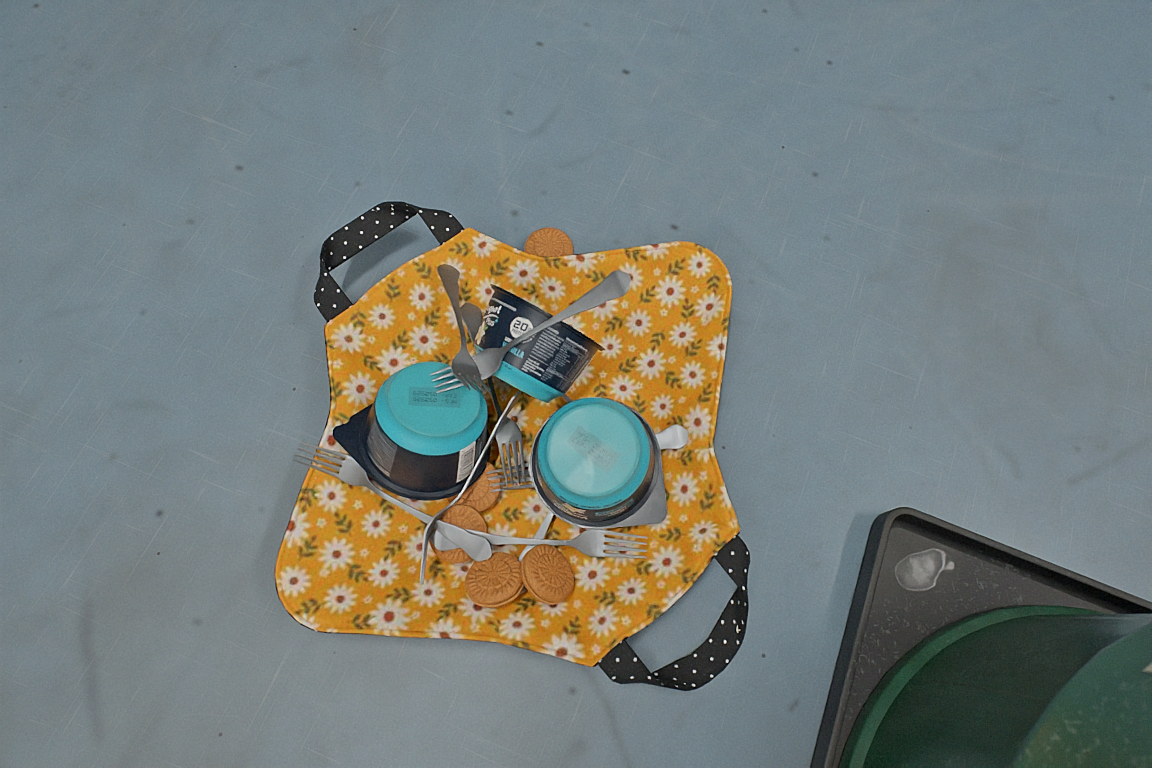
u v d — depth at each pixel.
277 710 0.502
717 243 0.648
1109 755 0.301
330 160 0.660
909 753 0.435
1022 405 0.607
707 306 0.584
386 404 0.488
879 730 0.484
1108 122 0.717
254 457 0.562
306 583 0.494
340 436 0.524
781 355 0.613
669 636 0.531
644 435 0.500
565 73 0.707
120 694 0.501
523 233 0.642
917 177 0.683
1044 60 0.741
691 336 0.581
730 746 0.507
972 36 0.748
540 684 0.516
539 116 0.687
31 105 0.665
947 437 0.595
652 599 0.499
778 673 0.526
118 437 0.563
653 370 0.589
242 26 0.709
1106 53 0.748
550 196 0.657
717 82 0.712
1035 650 0.417
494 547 0.541
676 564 0.514
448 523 0.512
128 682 0.504
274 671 0.510
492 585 0.493
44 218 0.626
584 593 0.520
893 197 0.674
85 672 0.505
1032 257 0.659
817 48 0.733
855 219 0.664
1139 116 0.721
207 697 0.503
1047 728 0.336
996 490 0.581
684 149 0.682
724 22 0.739
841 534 0.563
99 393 0.574
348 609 0.492
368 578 0.511
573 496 0.487
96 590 0.524
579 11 0.735
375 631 0.479
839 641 0.535
